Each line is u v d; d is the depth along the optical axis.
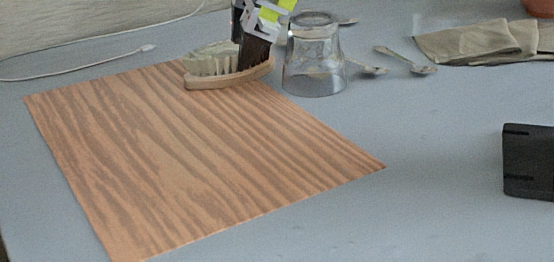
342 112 0.721
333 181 0.592
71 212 0.572
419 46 0.883
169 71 0.850
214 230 0.535
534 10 0.965
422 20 0.987
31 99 0.791
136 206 0.572
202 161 0.636
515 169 0.579
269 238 0.524
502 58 0.807
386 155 0.632
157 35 0.986
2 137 0.708
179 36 0.977
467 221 0.531
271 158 0.635
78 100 0.781
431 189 0.576
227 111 0.734
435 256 0.494
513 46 0.806
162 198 0.581
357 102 0.742
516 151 0.607
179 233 0.533
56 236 0.541
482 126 0.676
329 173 0.605
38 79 0.852
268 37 0.731
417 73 0.791
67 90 0.810
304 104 0.744
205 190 0.589
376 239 0.516
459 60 0.822
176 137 0.684
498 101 0.726
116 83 0.823
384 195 0.571
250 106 0.743
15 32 1.043
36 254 0.521
